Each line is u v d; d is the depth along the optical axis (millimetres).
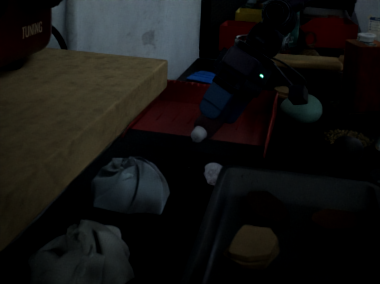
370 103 1075
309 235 639
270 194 700
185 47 1381
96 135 251
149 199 684
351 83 1082
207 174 772
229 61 813
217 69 817
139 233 635
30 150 214
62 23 716
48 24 336
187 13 1376
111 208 682
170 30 1232
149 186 696
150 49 1097
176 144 884
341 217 656
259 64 808
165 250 605
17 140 223
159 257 592
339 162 848
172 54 1264
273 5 833
